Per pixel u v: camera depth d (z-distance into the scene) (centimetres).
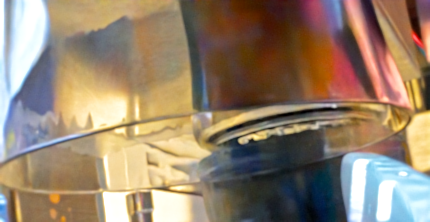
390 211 11.7
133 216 61.2
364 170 12.6
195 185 123.5
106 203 92.5
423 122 245.6
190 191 123.3
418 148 244.8
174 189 117.8
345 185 13.3
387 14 60.2
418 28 381.2
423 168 243.3
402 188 11.4
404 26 71.7
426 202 10.9
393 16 63.9
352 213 12.9
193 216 116.1
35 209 75.1
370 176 12.3
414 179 11.7
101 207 92.6
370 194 12.3
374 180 12.0
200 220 118.3
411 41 75.4
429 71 381.2
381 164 12.3
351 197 12.8
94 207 85.6
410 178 11.7
